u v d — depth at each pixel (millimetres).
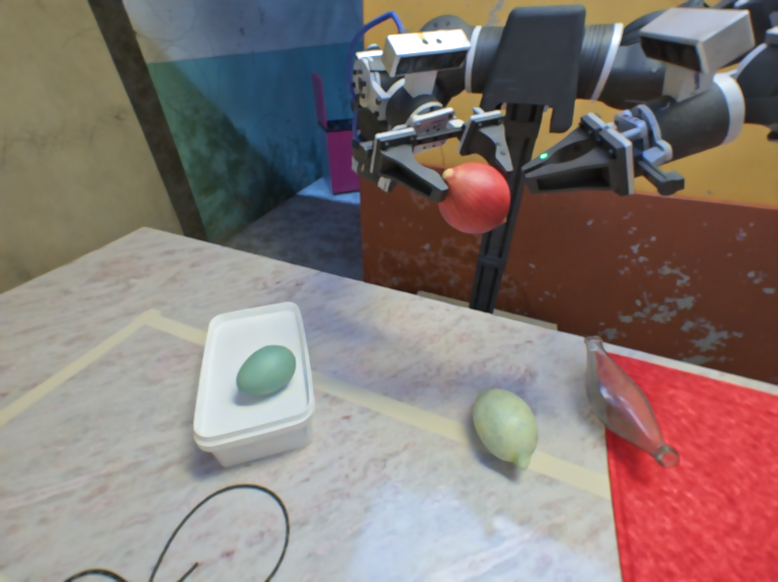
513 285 1084
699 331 941
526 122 598
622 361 576
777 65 265
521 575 359
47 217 1478
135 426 492
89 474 442
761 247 789
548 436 477
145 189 1819
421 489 423
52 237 1508
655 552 373
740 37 228
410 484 428
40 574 365
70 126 1483
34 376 563
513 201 691
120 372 567
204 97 2014
